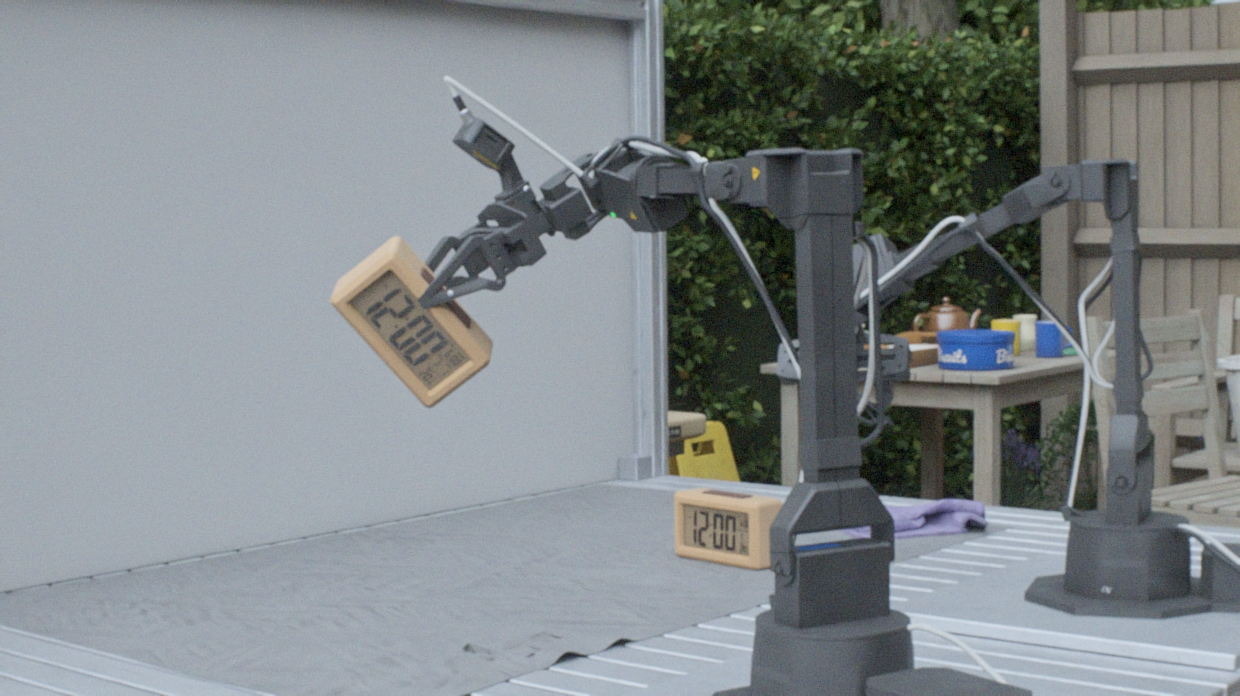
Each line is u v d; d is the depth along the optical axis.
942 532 2.388
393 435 2.568
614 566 2.220
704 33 4.896
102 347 2.192
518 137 2.743
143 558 2.247
